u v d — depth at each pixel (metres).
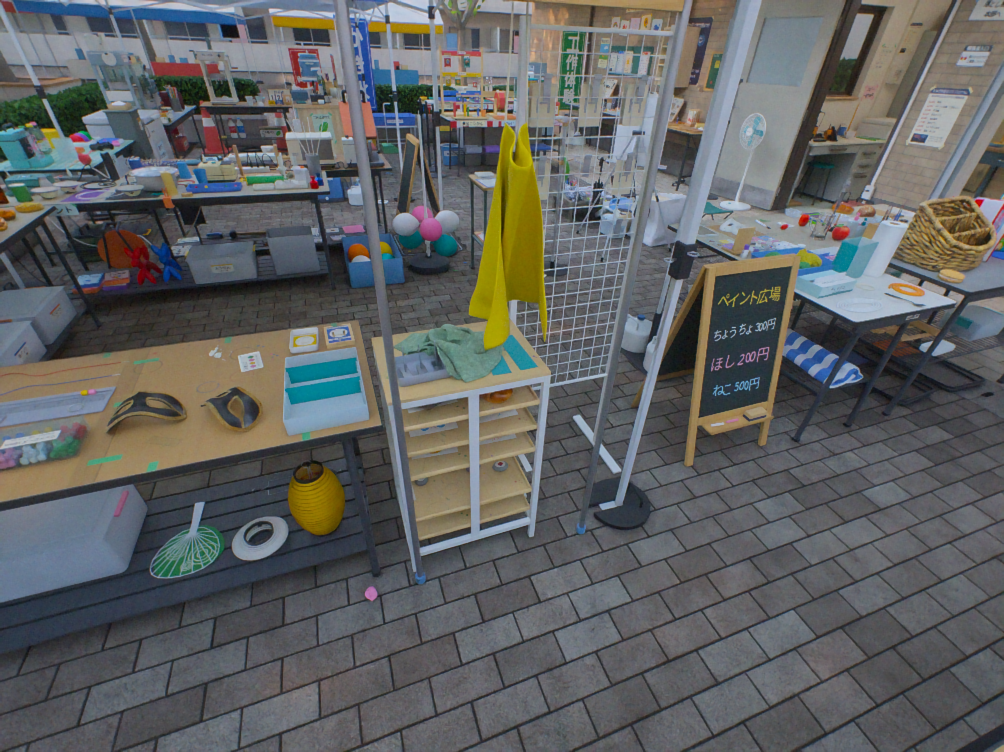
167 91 5.552
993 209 2.382
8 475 1.033
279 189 3.027
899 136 4.272
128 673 1.351
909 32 5.587
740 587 1.627
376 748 1.224
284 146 7.489
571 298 3.466
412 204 5.338
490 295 1.154
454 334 1.335
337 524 1.577
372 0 4.360
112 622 1.464
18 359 2.227
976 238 2.140
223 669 1.364
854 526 1.857
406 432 1.411
